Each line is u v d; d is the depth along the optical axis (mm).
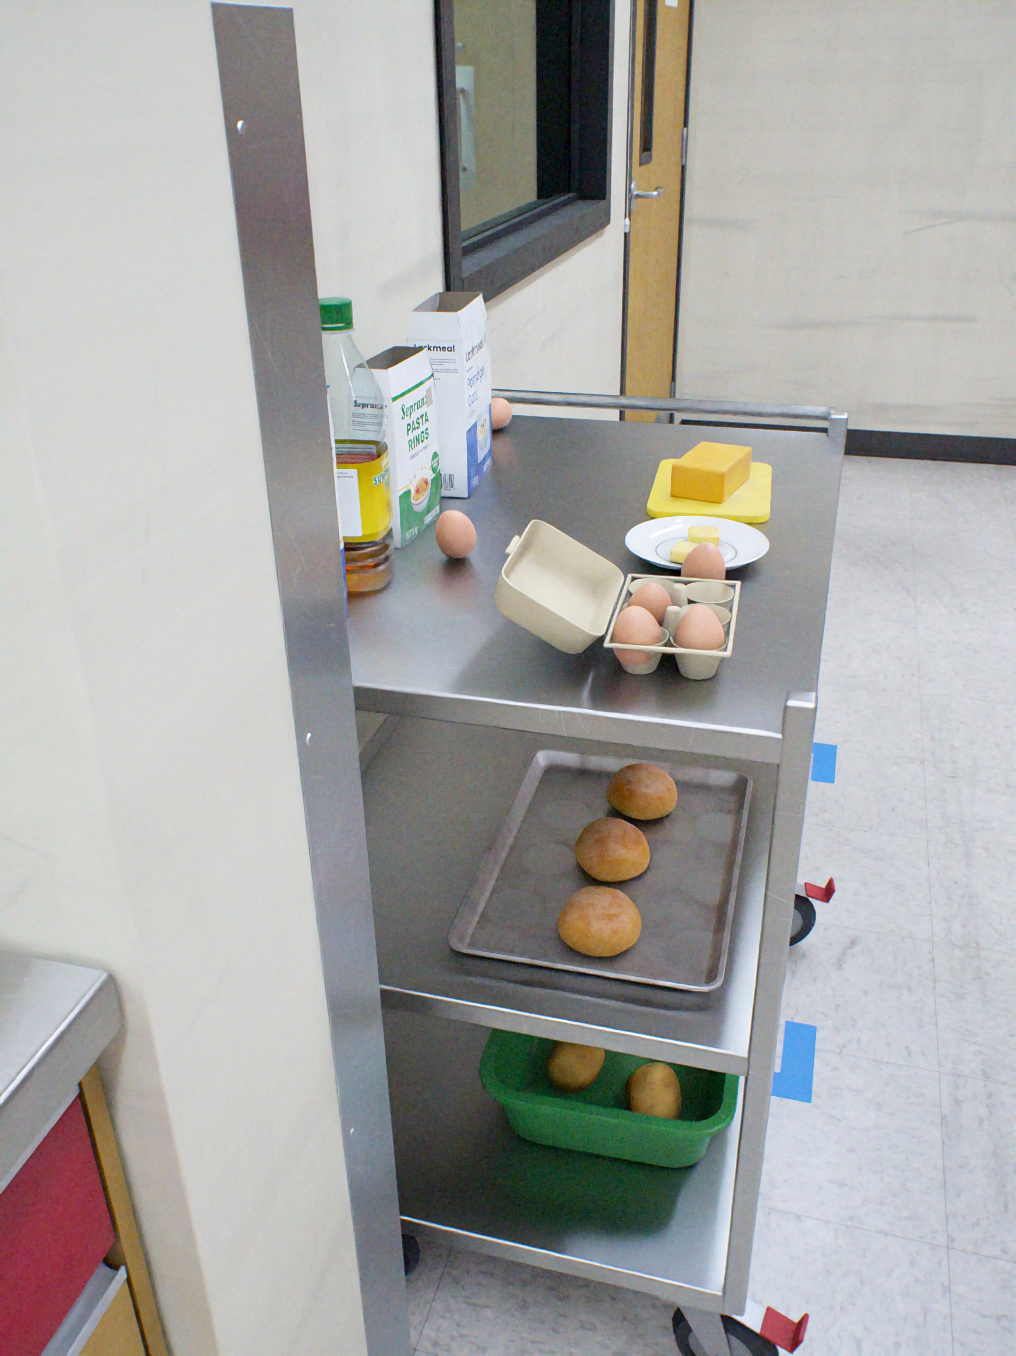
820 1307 1441
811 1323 1423
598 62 2644
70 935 650
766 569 1221
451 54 1679
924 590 3338
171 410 613
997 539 3673
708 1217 1325
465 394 1374
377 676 1025
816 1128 1680
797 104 3984
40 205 498
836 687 2840
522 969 1192
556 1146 1410
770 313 4311
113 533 576
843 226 4115
